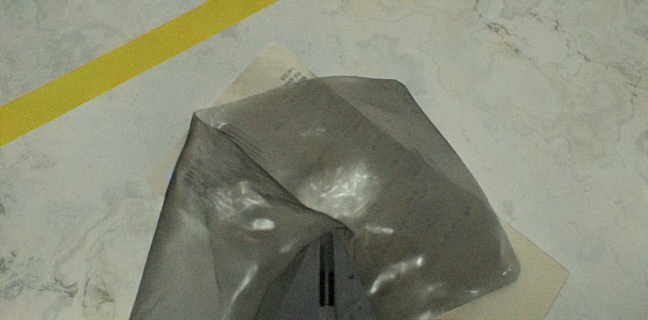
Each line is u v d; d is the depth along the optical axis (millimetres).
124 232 254
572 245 246
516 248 239
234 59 292
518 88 281
